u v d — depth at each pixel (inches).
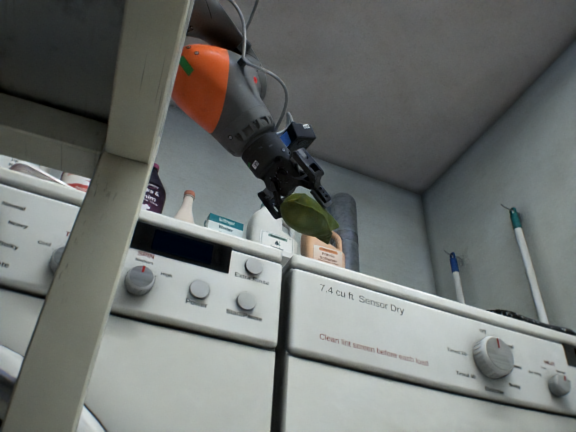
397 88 74.98
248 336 24.03
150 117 14.31
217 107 33.66
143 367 21.46
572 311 55.92
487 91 74.70
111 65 14.73
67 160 15.80
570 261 58.22
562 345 33.00
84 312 12.47
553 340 33.20
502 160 74.70
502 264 68.42
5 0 13.21
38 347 11.61
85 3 13.26
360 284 29.00
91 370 11.96
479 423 26.99
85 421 17.84
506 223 70.03
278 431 22.89
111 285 13.12
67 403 11.15
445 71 72.42
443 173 87.99
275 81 74.95
